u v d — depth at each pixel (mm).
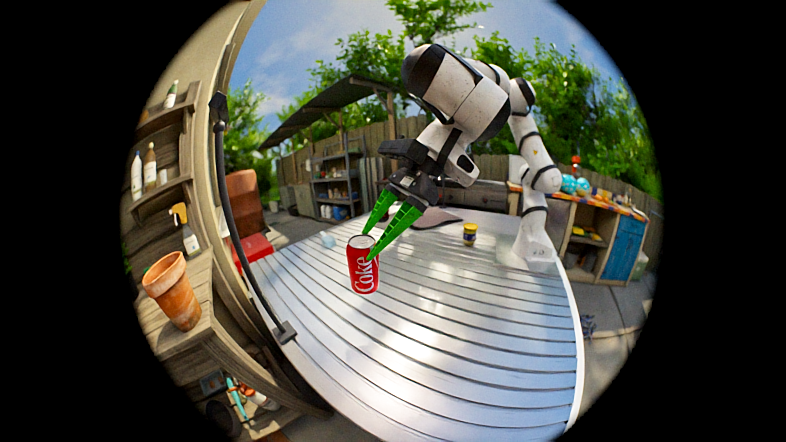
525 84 279
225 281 496
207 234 448
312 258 706
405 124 2253
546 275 436
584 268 971
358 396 195
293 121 2768
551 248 479
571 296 301
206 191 426
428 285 515
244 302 608
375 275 316
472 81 154
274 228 3245
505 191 1186
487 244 727
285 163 4864
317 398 508
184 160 263
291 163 4580
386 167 2690
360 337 341
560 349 171
